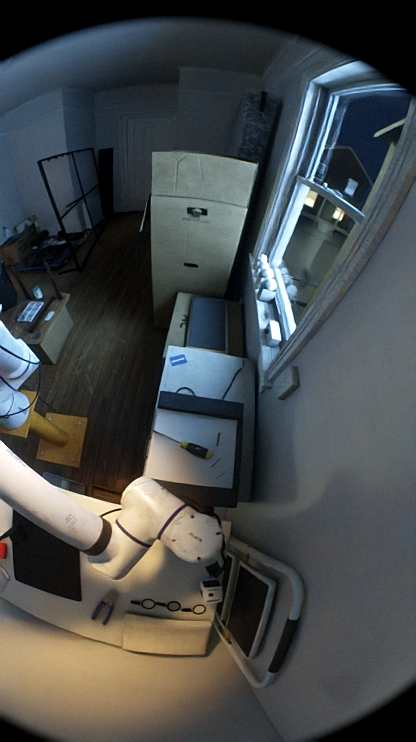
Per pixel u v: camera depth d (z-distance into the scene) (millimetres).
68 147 1404
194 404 728
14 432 824
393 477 217
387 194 160
